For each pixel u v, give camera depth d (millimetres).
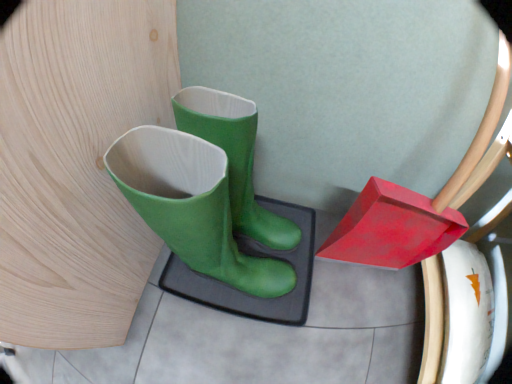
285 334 343
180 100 236
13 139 57
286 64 270
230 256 280
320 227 537
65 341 109
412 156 323
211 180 218
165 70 269
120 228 273
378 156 363
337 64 242
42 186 110
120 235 275
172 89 317
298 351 315
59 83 91
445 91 172
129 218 297
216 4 191
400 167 360
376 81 238
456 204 276
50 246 124
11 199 66
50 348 73
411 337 292
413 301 371
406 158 335
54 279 124
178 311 356
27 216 90
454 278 236
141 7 131
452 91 161
